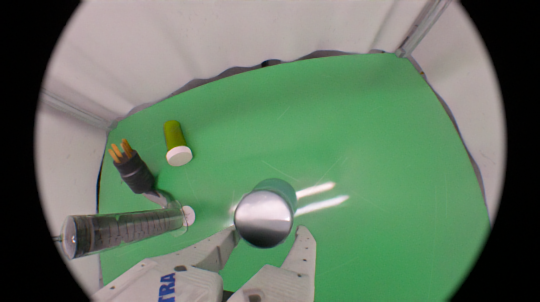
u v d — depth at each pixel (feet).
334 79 0.769
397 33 0.680
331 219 0.533
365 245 0.475
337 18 0.637
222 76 1.592
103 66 0.480
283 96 0.754
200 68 0.773
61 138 0.465
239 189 0.611
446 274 0.338
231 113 0.748
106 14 0.303
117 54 0.461
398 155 0.585
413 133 0.612
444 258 0.371
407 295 0.352
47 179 0.364
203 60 0.721
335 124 0.672
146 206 0.613
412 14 0.525
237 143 0.686
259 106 0.745
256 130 0.699
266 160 0.645
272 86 0.784
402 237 0.457
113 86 0.639
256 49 0.753
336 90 0.741
